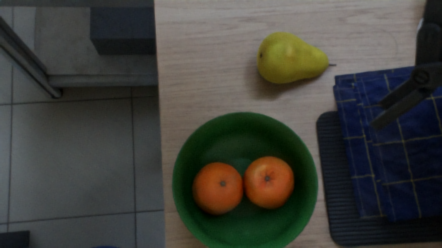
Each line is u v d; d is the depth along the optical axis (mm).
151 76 1307
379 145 639
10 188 1366
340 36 683
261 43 634
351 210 622
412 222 621
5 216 1348
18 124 1409
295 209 596
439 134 644
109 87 1442
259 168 582
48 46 1308
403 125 646
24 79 1441
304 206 582
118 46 1254
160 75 663
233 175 583
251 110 654
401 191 625
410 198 623
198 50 673
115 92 1439
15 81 1439
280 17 688
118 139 1407
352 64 674
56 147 1396
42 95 1431
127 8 1230
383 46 681
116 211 1358
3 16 1485
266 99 659
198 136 591
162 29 679
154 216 1357
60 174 1379
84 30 1321
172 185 567
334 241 616
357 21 689
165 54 670
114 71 1296
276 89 662
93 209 1358
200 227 581
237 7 690
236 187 579
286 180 576
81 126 1413
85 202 1362
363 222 619
